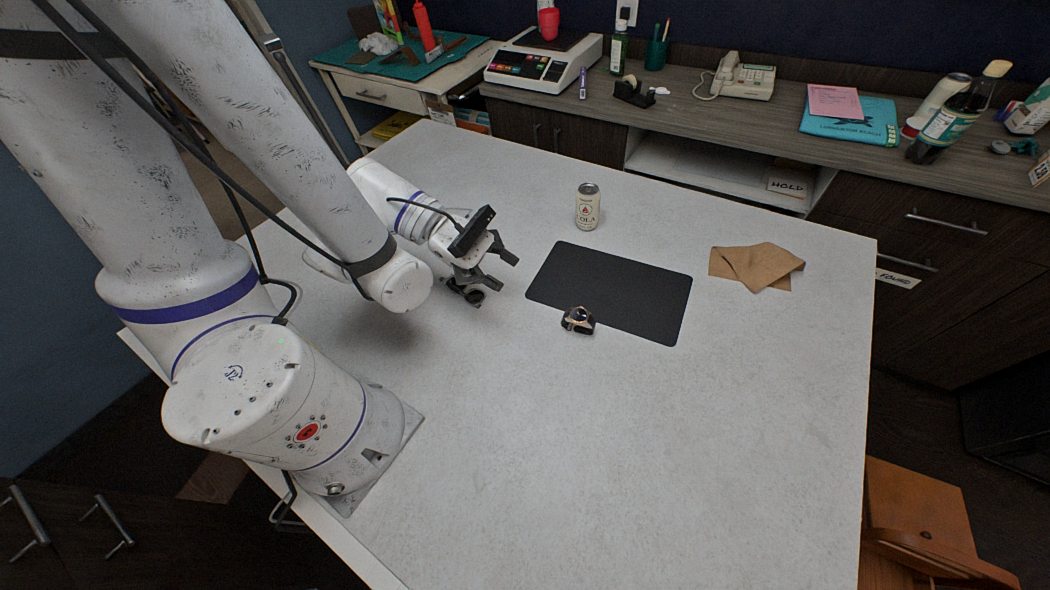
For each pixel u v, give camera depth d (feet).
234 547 3.142
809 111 3.448
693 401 2.159
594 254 2.956
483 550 1.767
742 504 1.817
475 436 2.112
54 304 4.169
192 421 1.266
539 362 2.386
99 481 4.593
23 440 4.358
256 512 4.256
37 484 2.396
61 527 2.209
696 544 1.728
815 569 1.643
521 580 1.686
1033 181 2.688
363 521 1.878
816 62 3.768
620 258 2.909
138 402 5.192
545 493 1.904
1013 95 3.251
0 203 3.607
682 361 2.325
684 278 2.738
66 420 4.625
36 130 1.041
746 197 3.892
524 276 2.868
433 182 3.766
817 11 3.531
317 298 2.863
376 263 1.729
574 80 4.365
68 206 1.186
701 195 3.354
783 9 3.643
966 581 2.758
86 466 4.722
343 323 2.691
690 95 3.929
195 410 1.291
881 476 3.087
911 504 2.948
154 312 1.418
